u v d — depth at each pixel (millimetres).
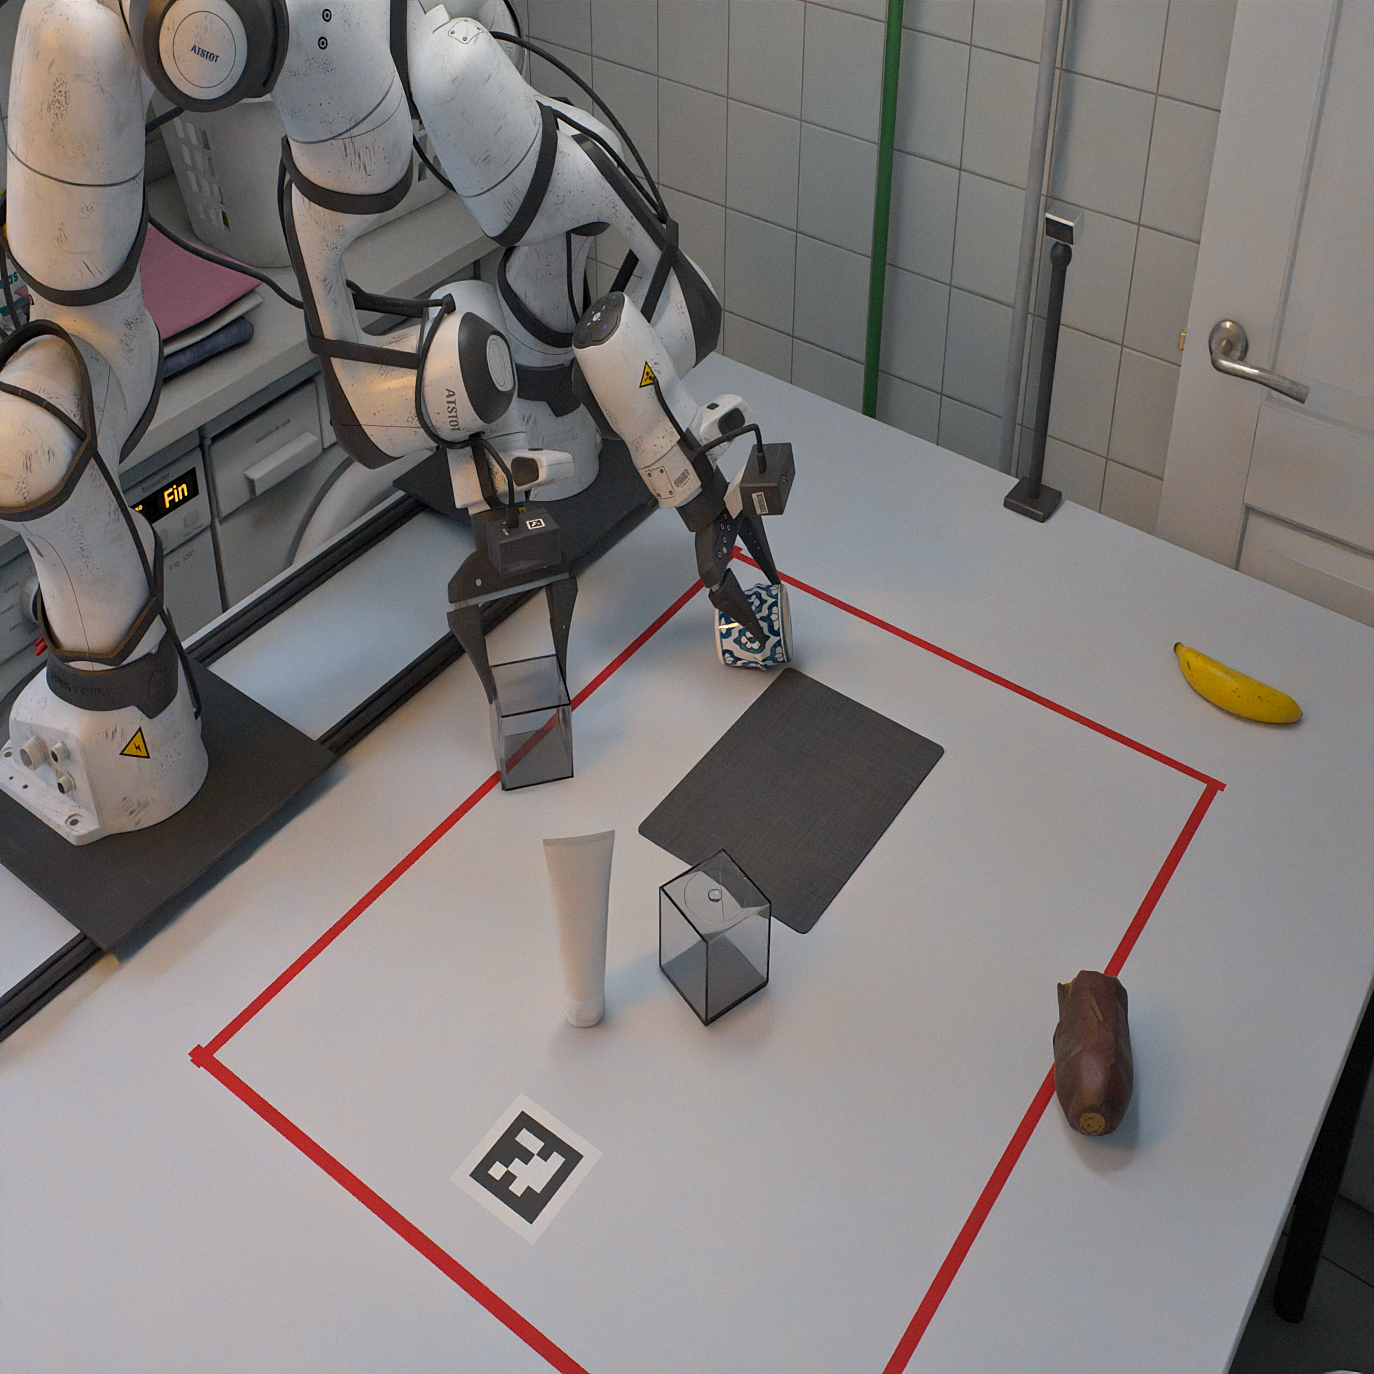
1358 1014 1448
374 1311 1209
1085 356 2399
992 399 2524
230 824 1556
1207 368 2084
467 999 1437
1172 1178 1313
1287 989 1468
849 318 2632
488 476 1606
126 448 1477
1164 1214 1288
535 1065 1384
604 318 1631
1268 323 2013
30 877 1497
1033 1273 1245
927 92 2398
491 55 1512
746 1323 1208
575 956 1381
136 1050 1386
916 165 2454
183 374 2227
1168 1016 1441
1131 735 1733
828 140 2532
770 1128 1341
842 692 1777
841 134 2514
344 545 1930
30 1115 1334
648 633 1850
